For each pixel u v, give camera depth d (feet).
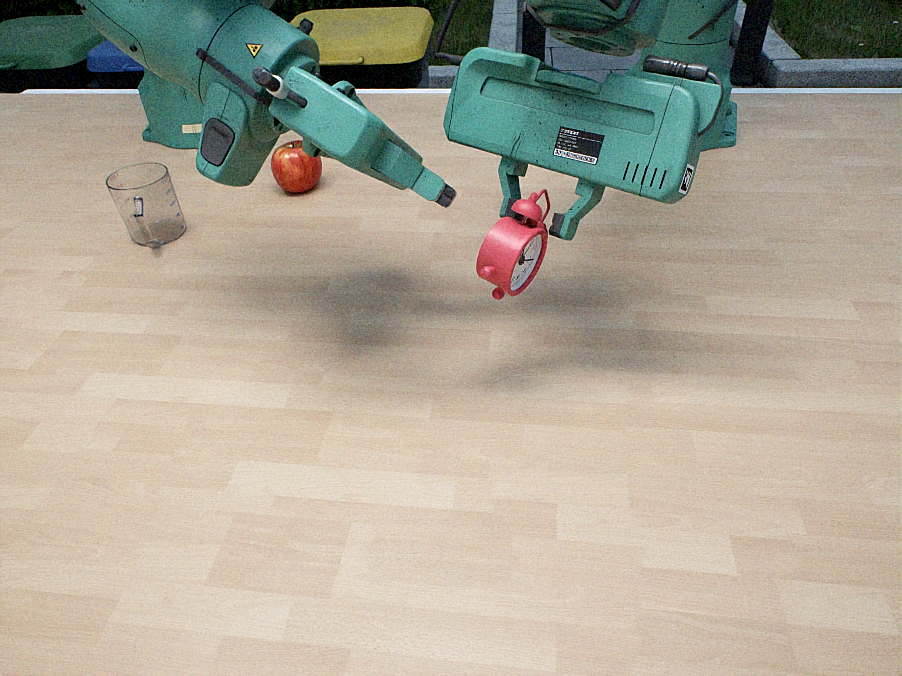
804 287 2.093
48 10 11.984
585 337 1.954
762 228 2.377
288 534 1.475
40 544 1.485
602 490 1.527
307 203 2.689
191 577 1.404
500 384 1.816
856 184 2.597
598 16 1.351
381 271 2.277
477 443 1.655
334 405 1.783
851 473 1.532
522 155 1.566
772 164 2.764
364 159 1.308
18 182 2.975
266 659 1.262
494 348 1.935
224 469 1.629
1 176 3.033
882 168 2.690
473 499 1.525
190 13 1.461
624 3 1.314
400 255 2.351
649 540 1.421
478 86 1.613
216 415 1.775
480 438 1.668
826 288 2.084
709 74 1.353
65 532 1.507
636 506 1.489
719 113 2.813
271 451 1.667
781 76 9.414
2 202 2.826
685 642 1.249
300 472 1.610
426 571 1.389
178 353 1.985
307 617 1.323
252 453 1.665
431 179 1.422
